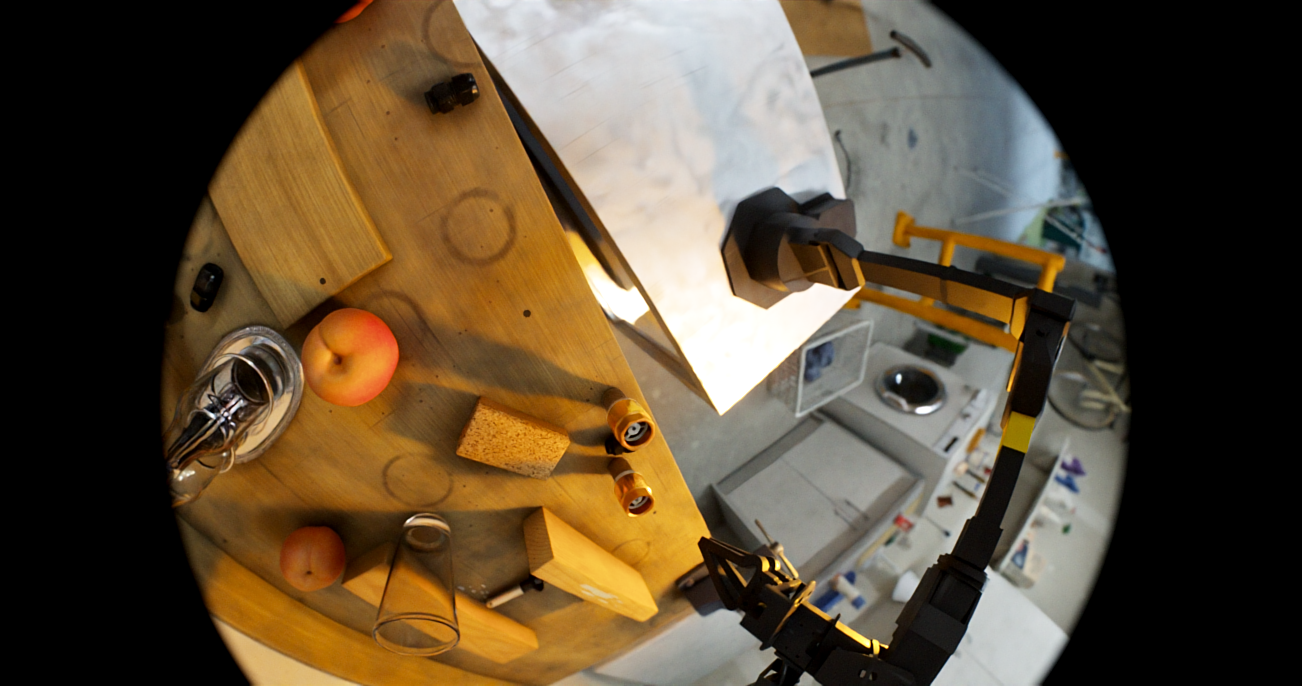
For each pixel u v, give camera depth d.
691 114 0.371
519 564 0.451
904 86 1.258
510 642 0.482
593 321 0.332
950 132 1.581
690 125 0.378
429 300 0.256
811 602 1.457
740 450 2.039
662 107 0.354
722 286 0.522
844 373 2.065
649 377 1.486
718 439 1.893
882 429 1.712
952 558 0.177
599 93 0.318
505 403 0.332
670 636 0.950
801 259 0.449
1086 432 1.399
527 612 0.517
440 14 0.144
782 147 0.443
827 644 0.205
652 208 0.417
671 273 0.475
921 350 2.676
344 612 0.353
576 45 0.278
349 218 0.184
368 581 0.309
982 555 0.160
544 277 0.291
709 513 2.236
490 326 0.290
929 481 1.508
